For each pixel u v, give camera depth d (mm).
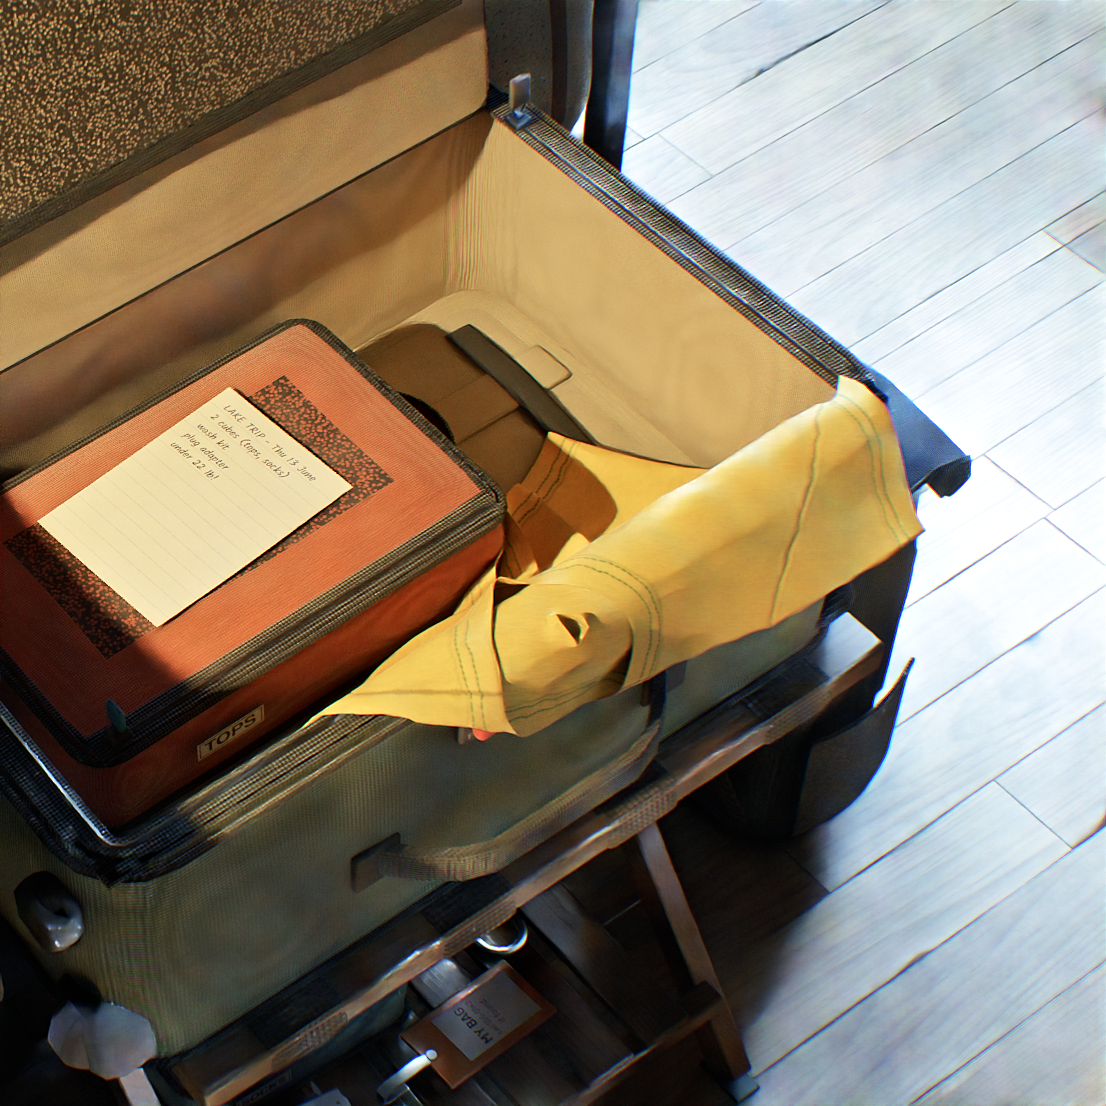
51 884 1262
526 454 1591
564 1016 1852
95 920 1280
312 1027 1402
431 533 1451
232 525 1457
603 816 1466
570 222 1556
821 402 1429
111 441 1510
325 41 1430
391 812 1331
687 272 1478
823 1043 1935
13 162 1349
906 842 2039
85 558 1450
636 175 2554
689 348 1509
